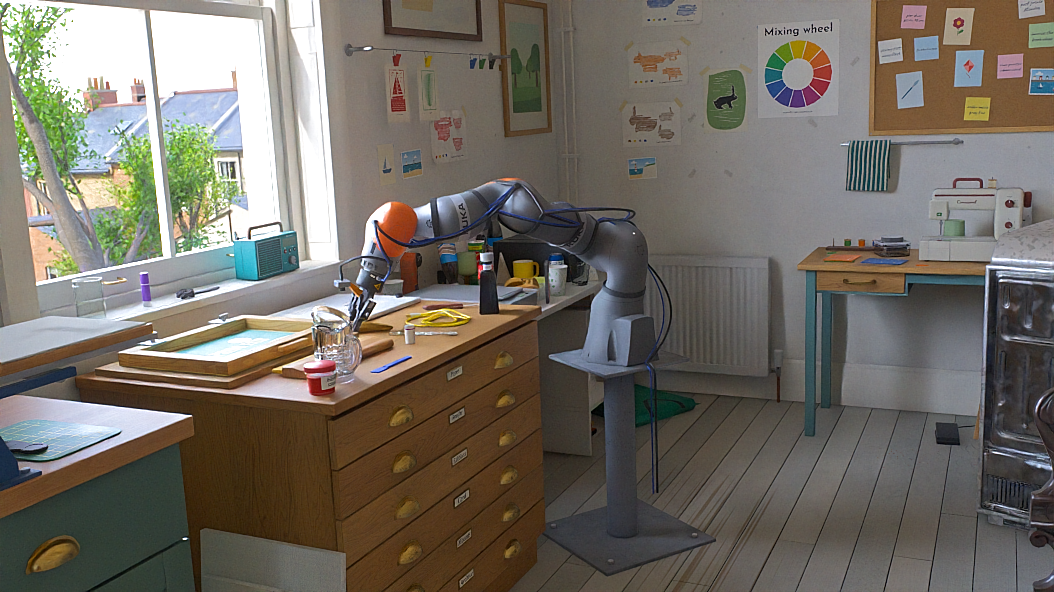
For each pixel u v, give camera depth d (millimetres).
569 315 4097
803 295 4755
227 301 2992
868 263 4144
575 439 4190
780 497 3693
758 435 4379
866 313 4647
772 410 4719
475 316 2983
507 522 2967
